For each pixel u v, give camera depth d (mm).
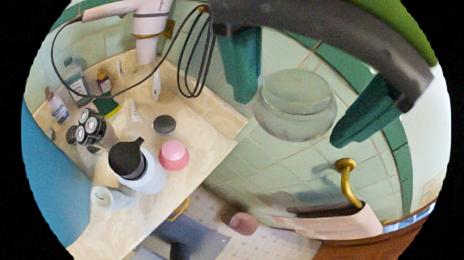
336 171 241
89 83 216
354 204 164
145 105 321
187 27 214
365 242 434
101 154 200
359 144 176
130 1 84
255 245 817
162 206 211
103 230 104
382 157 149
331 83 156
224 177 616
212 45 180
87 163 167
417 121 68
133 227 152
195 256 600
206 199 955
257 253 764
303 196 370
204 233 762
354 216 159
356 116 63
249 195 609
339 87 152
